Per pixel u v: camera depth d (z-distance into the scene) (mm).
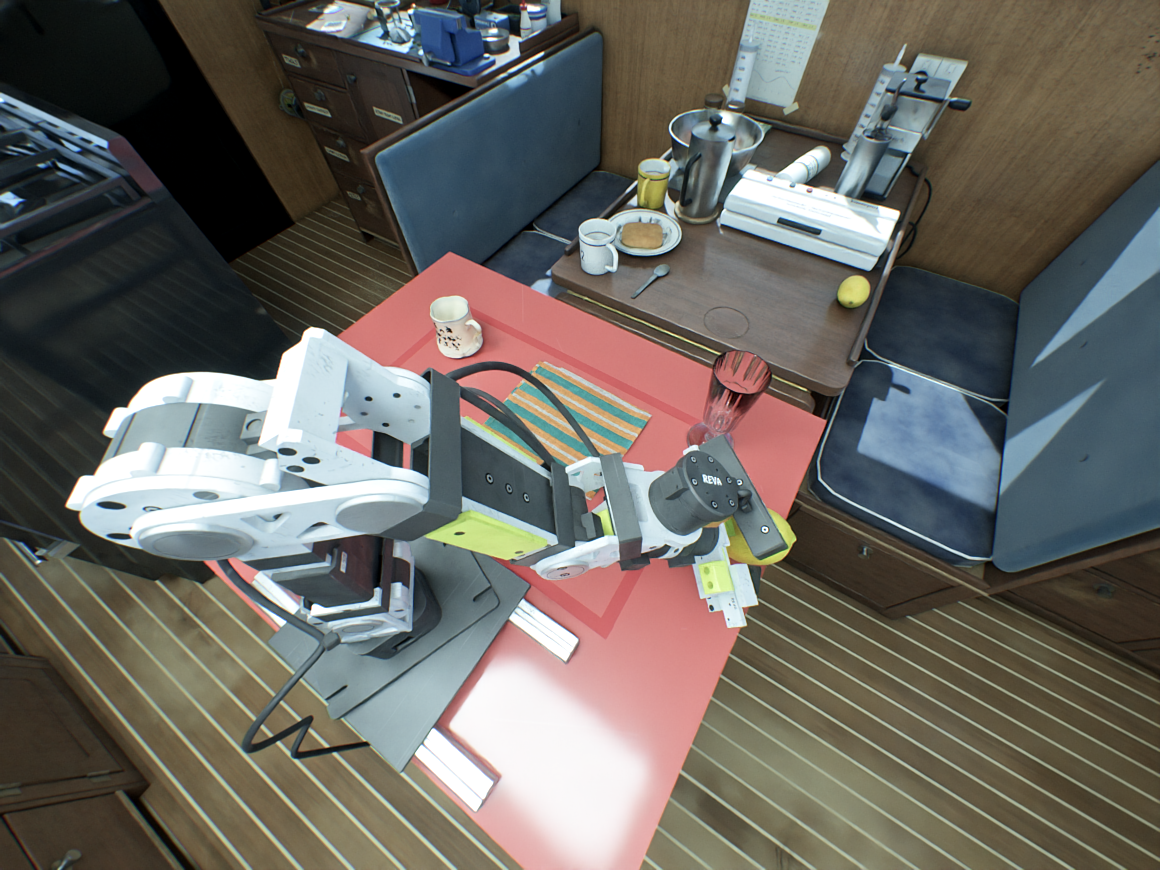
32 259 743
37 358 800
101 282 829
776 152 1296
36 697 1071
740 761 1084
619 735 496
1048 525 805
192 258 933
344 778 1069
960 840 1003
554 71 1339
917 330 1300
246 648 1228
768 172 1233
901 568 1061
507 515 278
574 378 779
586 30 1453
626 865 438
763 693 1163
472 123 1163
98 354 870
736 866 981
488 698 517
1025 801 1040
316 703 1155
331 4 1622
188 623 1264
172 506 189
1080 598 1098
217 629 1255
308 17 1539
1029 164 1163
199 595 1307
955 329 1302
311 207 2413
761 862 985
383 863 986
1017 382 1128
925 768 1075
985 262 1369
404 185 1071
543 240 1554
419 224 1161
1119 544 713
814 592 1304
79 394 872
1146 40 936
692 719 504
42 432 850
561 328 855
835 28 1172
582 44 1406
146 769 1080
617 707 511
